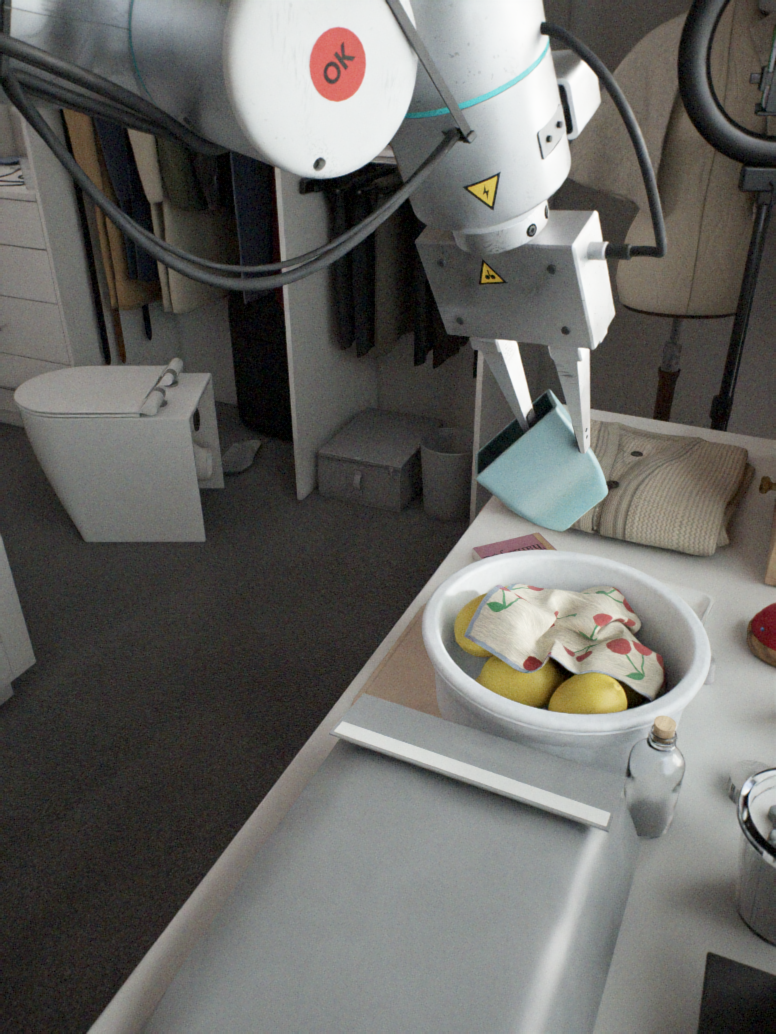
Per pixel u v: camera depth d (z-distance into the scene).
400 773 0.624
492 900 0.535
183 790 1.836
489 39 0.420
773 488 1.036
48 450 2.540
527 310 0.563
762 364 2.634
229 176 2.574
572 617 0.740
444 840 0.573
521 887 0.544
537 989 0.493
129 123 0.437
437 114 0.445
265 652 2.228
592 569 0.816
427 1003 0.484
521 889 0.542
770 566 0.908
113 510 2.631
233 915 0.539
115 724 2.006
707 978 0.516
